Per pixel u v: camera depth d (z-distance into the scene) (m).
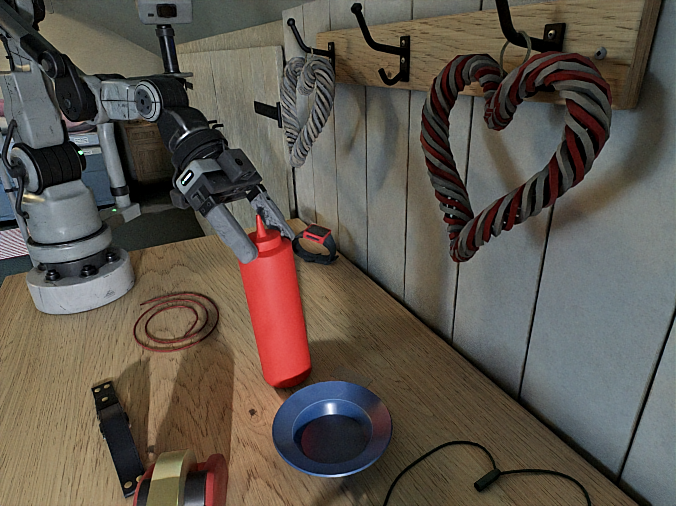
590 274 0.348
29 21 0.536
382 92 0.565
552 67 0.263
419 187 0.536
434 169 0.362
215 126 1.477
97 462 0.396
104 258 0.670
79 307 0.629
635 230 0.308
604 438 0.369
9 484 0.379
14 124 0.562
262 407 0.449
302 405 0.424
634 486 0.353
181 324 0.595
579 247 0.351
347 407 0.427
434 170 0.362
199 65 1.654
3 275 2.455
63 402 0.468
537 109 0.359
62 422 0.442
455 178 0.357
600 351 0.354
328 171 0.780
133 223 3.143
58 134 0.589
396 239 0.613
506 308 0.443
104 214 0.757
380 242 0.659
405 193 0.567
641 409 0.335
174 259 0.787
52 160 0.583
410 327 0.566
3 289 0.710
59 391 0.484
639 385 0.330
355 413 0.422
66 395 0.477
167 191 3.859
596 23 0.284
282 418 0.406
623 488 0.362
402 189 0.572
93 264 0.650
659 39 0.269
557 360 0.397
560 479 0.361
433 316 0.569
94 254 0.651
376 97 0.581
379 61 0.523
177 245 0.845
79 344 0.563
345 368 0.497
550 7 0.310
